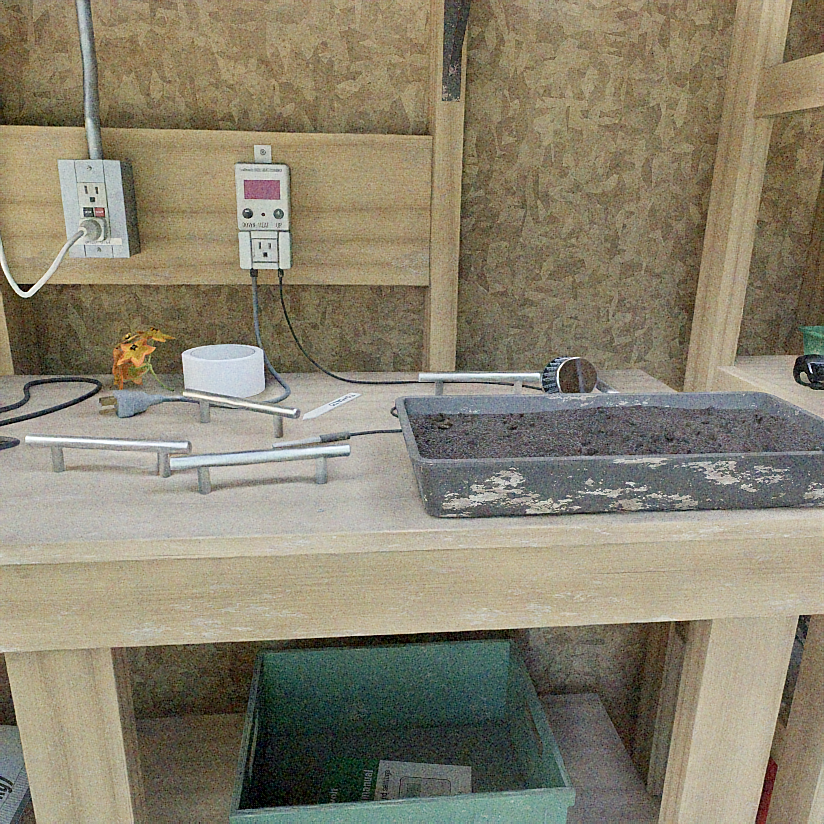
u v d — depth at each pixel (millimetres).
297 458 610
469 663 1104
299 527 544
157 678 1233
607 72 1004
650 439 616
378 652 1080
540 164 1033
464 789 1012
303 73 965
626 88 1013
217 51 946
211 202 943
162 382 938
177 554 529
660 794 1231
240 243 930
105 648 612
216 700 1260
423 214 975
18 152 901
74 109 950
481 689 1121
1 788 979
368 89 979
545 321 1107
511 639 1105
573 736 1127
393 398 884
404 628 593
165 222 945
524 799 821
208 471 596
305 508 577
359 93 980
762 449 613
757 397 730
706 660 683
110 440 625
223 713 1269
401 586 580
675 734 747
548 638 1291
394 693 1107
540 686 1323
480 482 547
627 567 596
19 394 873
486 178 1032
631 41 995
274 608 574
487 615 597
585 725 1151
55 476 631
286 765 1055
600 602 605
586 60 996
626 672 1333
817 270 1091
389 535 542
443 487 546
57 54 928
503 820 835
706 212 1080
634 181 1055
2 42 918
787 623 679
